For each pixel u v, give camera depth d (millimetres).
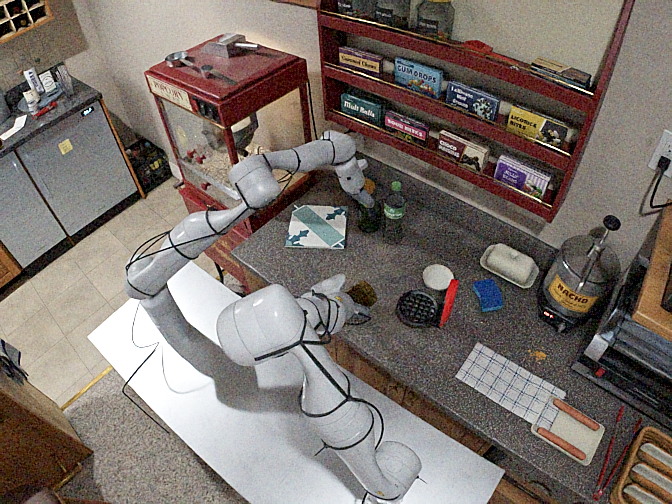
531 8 893
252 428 1094
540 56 921
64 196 2556
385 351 1192
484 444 1112
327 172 1891
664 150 863
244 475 1009
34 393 1683
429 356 1172
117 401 2031
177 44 2078
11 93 2428
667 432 938
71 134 2404
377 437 1063
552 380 1090
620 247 1111
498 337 1196
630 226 1051
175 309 1212
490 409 1054
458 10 1026
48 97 2452
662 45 737
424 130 1251
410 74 1200
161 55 2265
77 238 2803
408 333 1226
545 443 975
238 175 935
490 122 1050
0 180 2155
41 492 1139
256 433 1084
